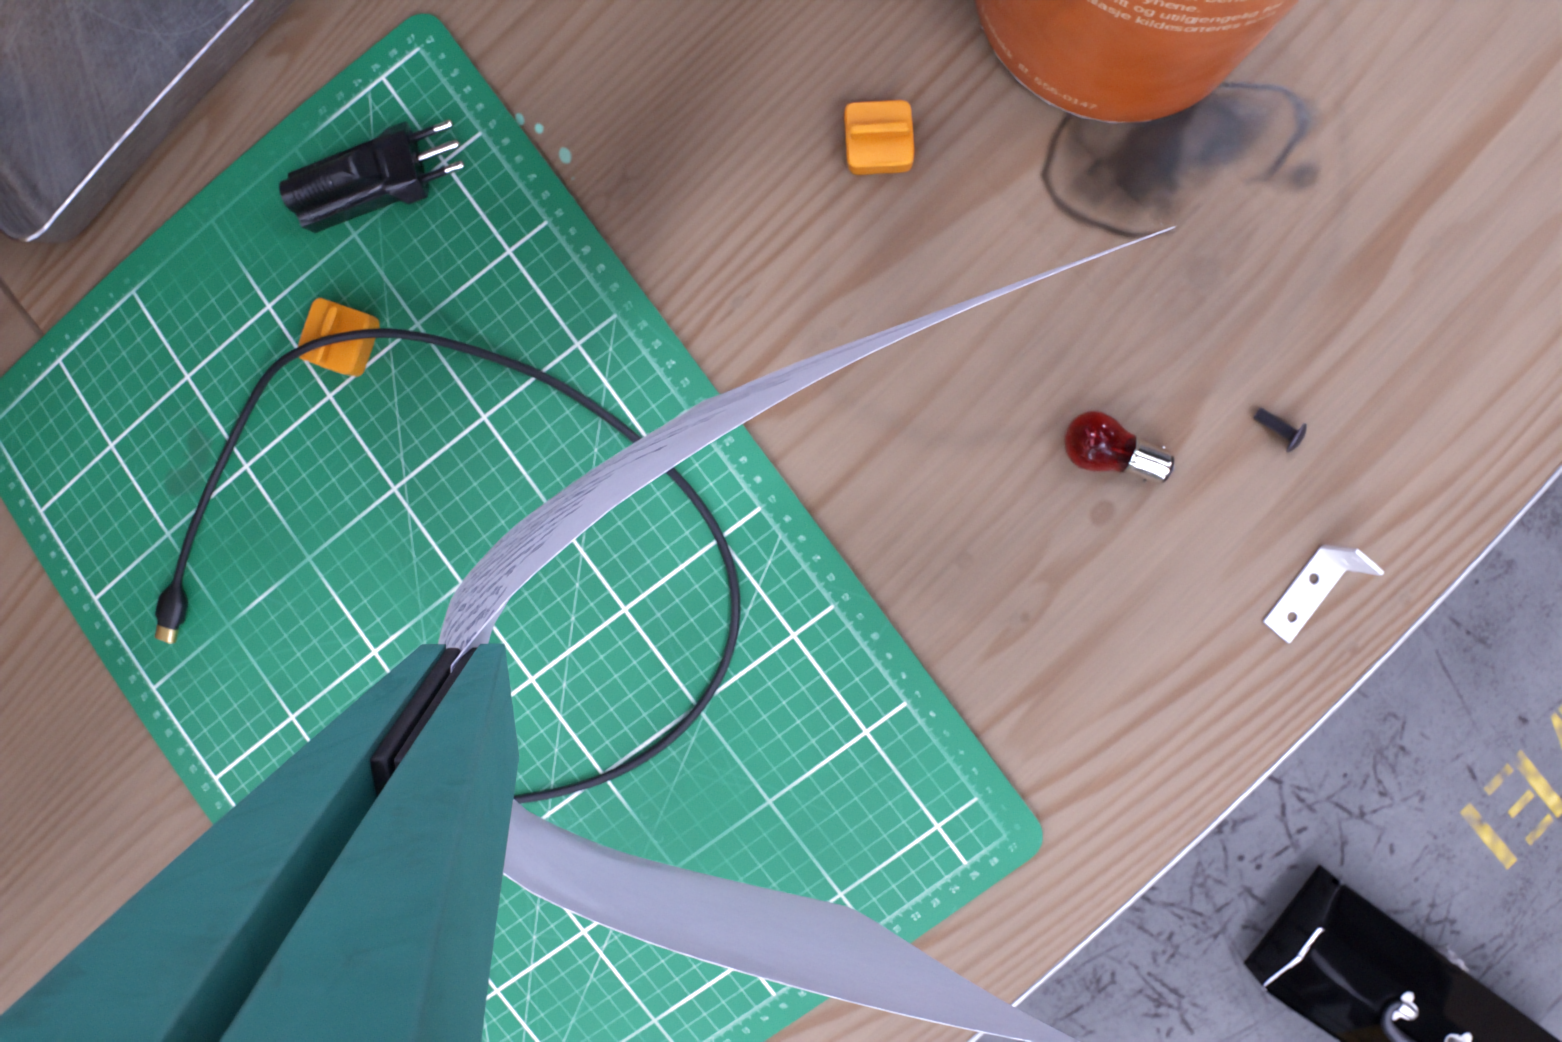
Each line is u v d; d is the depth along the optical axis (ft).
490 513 1.697
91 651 1.746
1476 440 1.639
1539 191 1.625
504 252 1.688
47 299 1.737
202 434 1.716
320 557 1.711
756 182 1.681
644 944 1.702
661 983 1.702
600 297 1.683
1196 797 1.671
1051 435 1.669
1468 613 4.527
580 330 1.685
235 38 1.642
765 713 1.685
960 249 1.669
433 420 1.698
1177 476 1.662
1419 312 1.639
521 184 1.685
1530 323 1.631
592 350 1.685
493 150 1.685
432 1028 0.314
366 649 1.711
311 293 1.703
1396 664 4.546
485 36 1.694
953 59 1.663
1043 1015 4.645
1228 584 1.662
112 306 1.719
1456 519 1.643
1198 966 4.611
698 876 1.129
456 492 1.699
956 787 1.675
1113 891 1.679
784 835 1.688
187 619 1.724
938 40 1.664
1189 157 1.647
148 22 1.706
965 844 1.676
